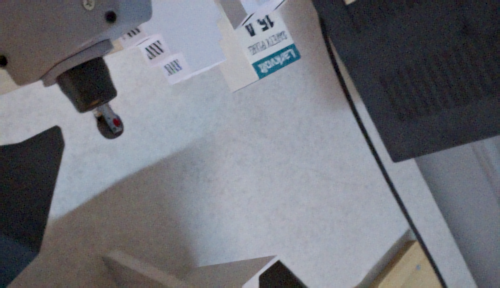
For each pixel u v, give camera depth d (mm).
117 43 569
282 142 751
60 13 247
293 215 731
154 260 590
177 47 343
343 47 718
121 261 535
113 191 580
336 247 766
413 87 681
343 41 715
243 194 687
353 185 820
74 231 544
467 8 605
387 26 670
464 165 881
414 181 918
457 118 662
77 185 557
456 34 623
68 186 551
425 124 690
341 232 780
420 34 649
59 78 258
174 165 635
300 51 820
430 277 851
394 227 856
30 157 119
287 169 744
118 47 596
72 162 560
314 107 809
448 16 621
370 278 794
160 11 342
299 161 762
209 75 700
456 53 632
